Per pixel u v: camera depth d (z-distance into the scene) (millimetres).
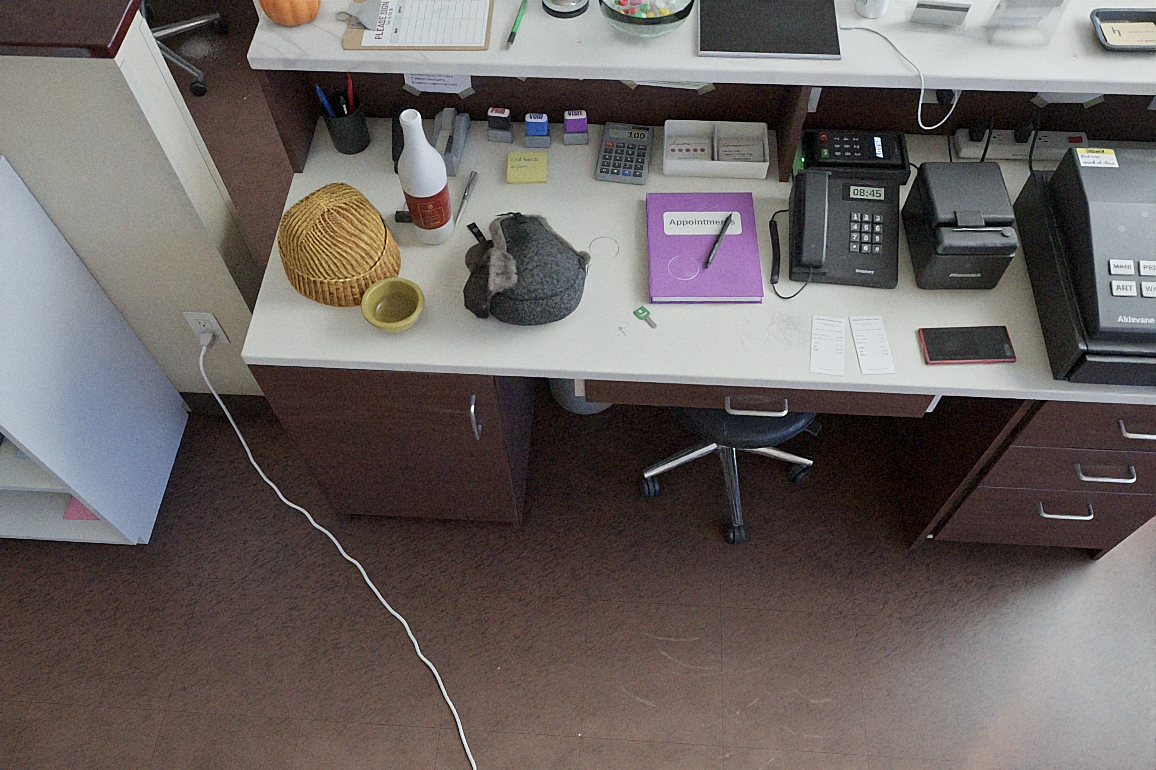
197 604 2176
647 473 2236
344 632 2136
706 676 2070
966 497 1928
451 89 1844
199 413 2439
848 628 2119
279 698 2062
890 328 1624
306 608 2167
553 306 1574
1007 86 1541
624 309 1656
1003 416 1702
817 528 2245
